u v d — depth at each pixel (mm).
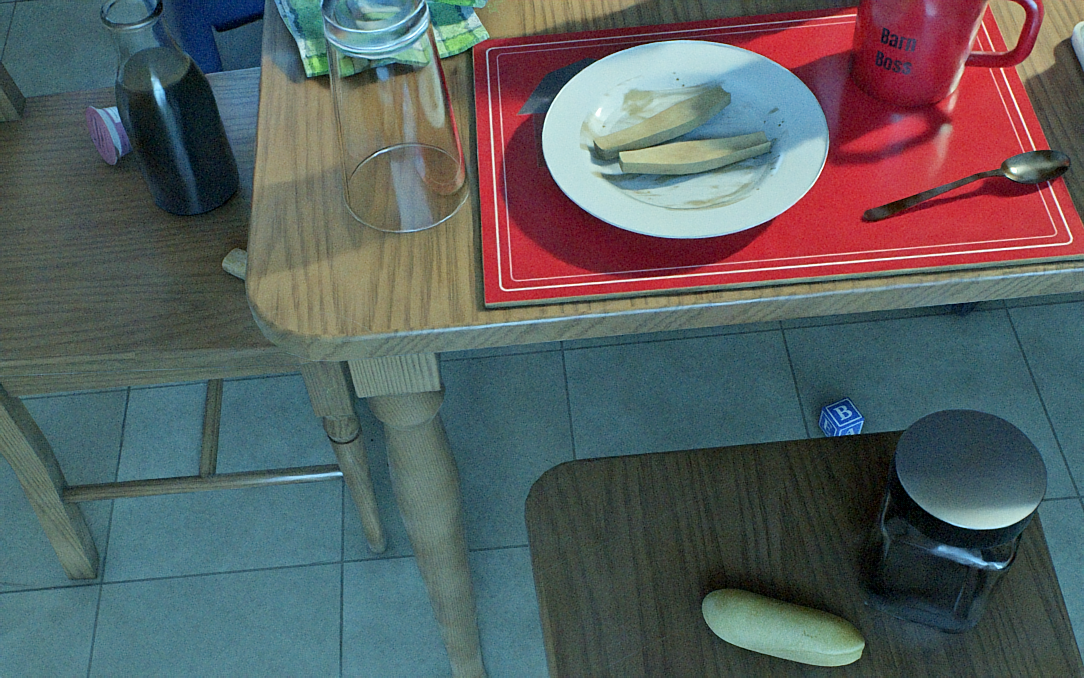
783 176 803
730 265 785
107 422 1702
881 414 1616
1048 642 947
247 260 825
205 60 1906
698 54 875
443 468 1029
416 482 1028
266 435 1670
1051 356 1649
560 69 904
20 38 2201
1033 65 875
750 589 990
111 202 1297
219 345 1176
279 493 1615
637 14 940
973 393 1625
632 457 1071
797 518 1024
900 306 787
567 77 898
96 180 1317
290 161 876
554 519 1041
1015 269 771
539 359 1710
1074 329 1671
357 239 828
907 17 794
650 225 785
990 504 836
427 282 801
